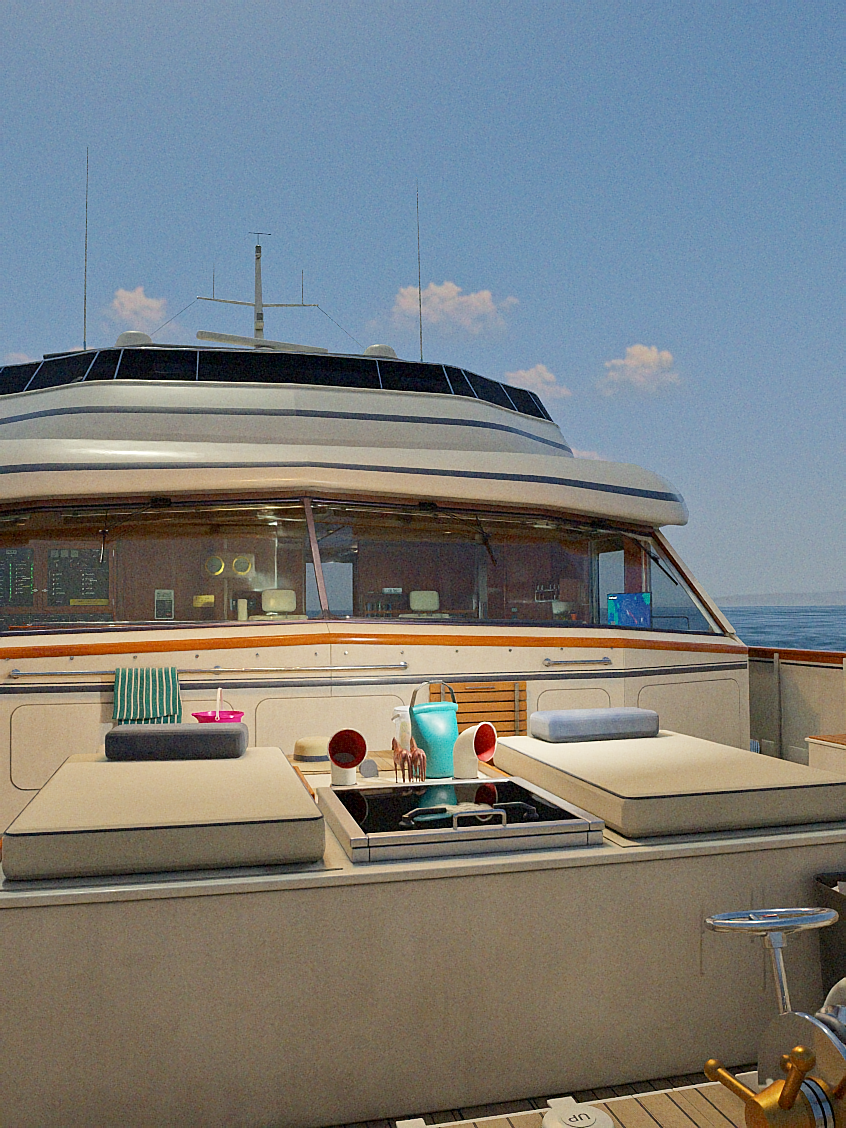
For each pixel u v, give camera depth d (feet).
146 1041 6.549
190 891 6.632
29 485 18.165
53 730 14.985
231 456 19.415
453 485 20.139
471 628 17.219
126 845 6.802
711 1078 3.504
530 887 7.285
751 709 24.137
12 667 14.902
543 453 25.450
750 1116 3.193
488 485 20.377
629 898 7.479
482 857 7.356
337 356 24.201
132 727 9.997
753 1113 3.176
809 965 7.845
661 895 7.547
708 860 7.662
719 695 18.924
